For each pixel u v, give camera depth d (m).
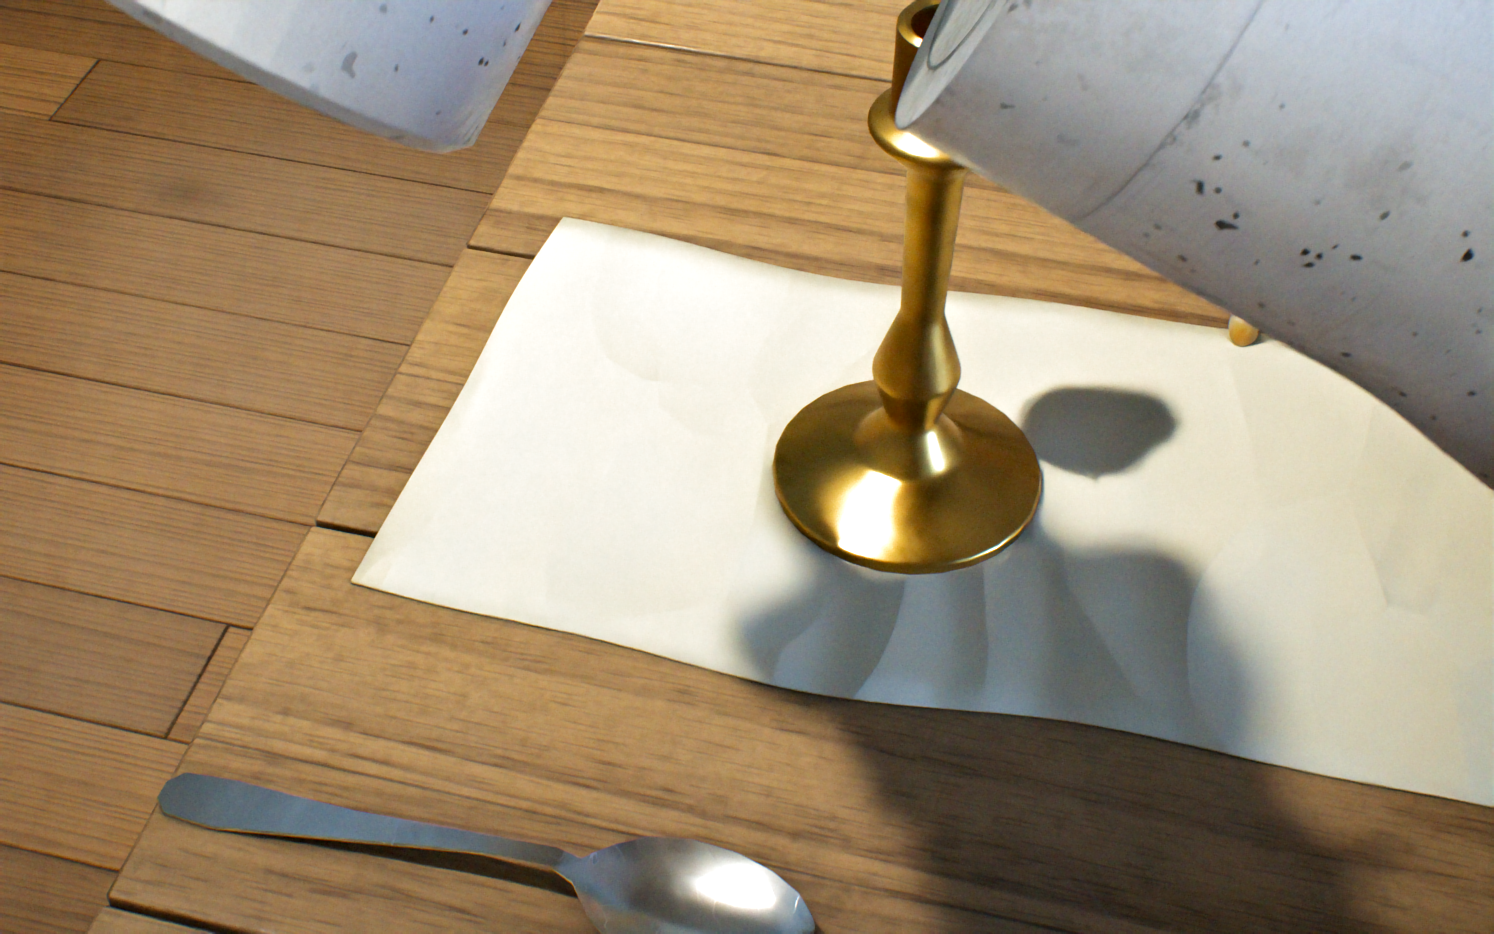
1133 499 0.734
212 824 0.630
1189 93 0.241
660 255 0.832
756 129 0.897
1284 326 0.264
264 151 2.123
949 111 0.253
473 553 0.713
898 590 0.701
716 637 0.686
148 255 1.999
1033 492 0.729
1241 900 0.614
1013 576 0.706
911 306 0.683
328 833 0.623
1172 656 0.680
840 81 0.924
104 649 1.639
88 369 1.879
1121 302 0.814
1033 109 0.247
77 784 1.544
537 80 2.218
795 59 0.937
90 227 2.031
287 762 0.649
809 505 0.721
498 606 0.695
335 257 1.998
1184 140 0.244
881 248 0.838
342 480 0.740
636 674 0.676
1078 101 0.244
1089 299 0.815
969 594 0.700
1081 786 0.644
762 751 0.653
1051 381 0.778
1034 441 0.755
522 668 0.678
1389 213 0.243
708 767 0.649
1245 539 0.719
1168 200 0.251
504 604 0.696
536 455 0.748
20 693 1.606
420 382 0.778
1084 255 0.835
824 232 0.845
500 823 0.633
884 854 0.625
